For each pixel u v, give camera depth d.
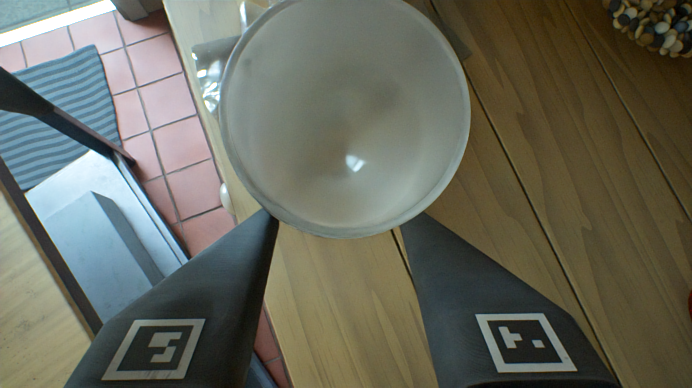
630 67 0.415
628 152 0.396
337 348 0.359
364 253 0.376
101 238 0.990
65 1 1.412
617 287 0.370
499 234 0.380
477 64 0.416
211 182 1.279
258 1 0.430
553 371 0.095
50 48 1.374
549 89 0.410
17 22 1.397
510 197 0.387
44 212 1.105
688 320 0.364
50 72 1.347
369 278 0.371
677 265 0.374
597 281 0.371
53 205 1.109
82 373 0.096
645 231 0.381
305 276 0.372
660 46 0.334
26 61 1.366
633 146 0.398
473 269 0.129
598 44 0.420
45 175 1.272
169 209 1.261
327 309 0.366
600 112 0.405
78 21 1.395
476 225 0.382
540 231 0.380
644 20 0.332
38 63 1.363
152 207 1.122
